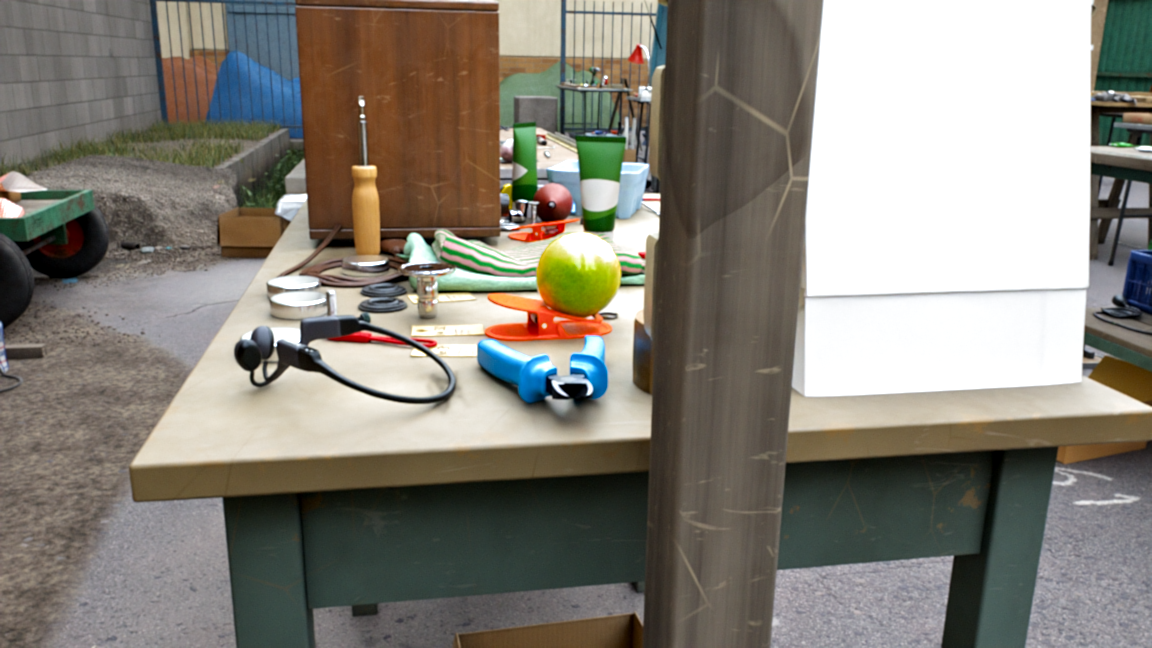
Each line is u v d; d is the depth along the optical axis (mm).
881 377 680
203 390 658
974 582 735
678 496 499
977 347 693
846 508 691
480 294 947
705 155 450
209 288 4248
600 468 590
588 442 584
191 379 680
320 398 646
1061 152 691
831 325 667
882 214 666
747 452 499
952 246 678
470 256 958
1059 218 694
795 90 450
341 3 1086
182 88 13388
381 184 1150
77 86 8622
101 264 4704
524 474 582
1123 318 2804
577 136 1168
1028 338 700
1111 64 10055
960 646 757
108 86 9547
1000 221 685
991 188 682
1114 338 2613
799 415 633
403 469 566
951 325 686
